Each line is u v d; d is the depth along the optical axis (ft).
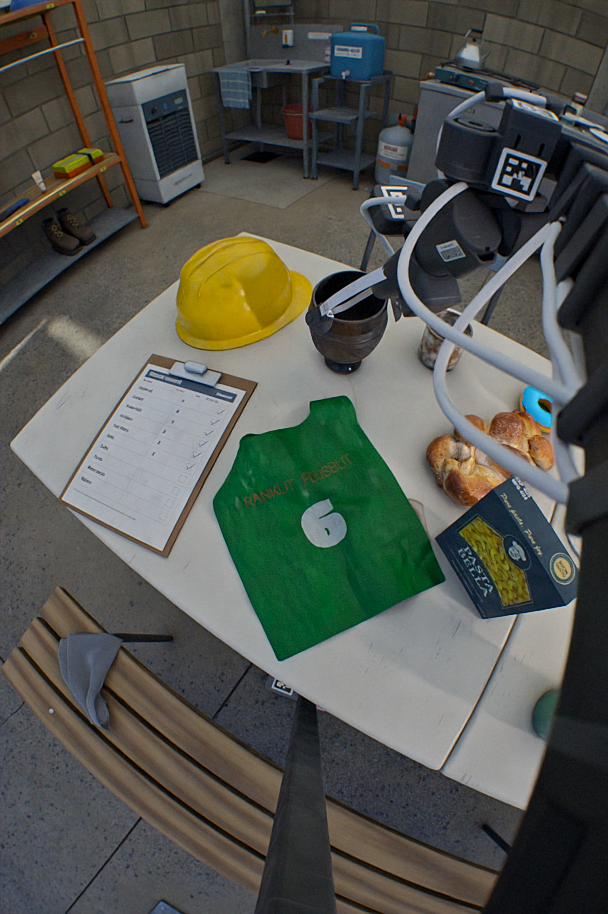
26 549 4.045
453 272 0.857
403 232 1.014
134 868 2.481
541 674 1.373
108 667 2.183
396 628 1.498
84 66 4.448
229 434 1.904
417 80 6.120
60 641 2.271
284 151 9.141
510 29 4.088
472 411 1.973
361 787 2.989
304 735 1.432
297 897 0.387
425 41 5.184
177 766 1.958
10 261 6.009
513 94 0.532
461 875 1.568
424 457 1.850
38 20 3.040
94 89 4.996
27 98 4.075
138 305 5.923
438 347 1.919
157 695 2.166
